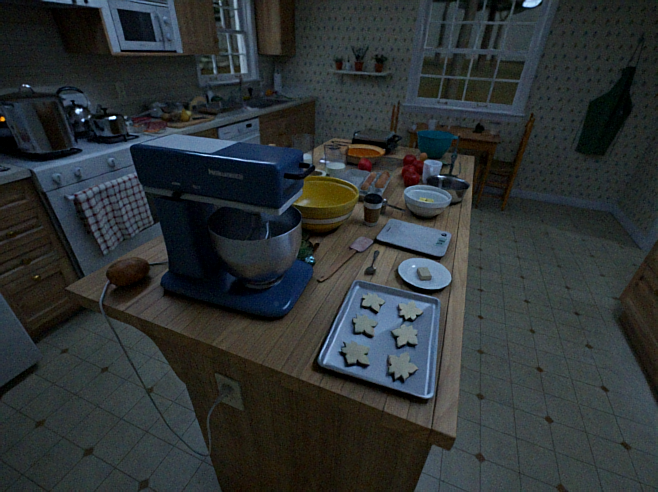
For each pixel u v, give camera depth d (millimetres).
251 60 3835
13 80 1866
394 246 1031
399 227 1106
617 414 1544
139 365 1680
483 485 1268
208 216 795
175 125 2332
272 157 615
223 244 659
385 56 3697
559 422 1499
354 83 3963
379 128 4114
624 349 1894
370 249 1010
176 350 791
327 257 963
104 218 1827
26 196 1564
